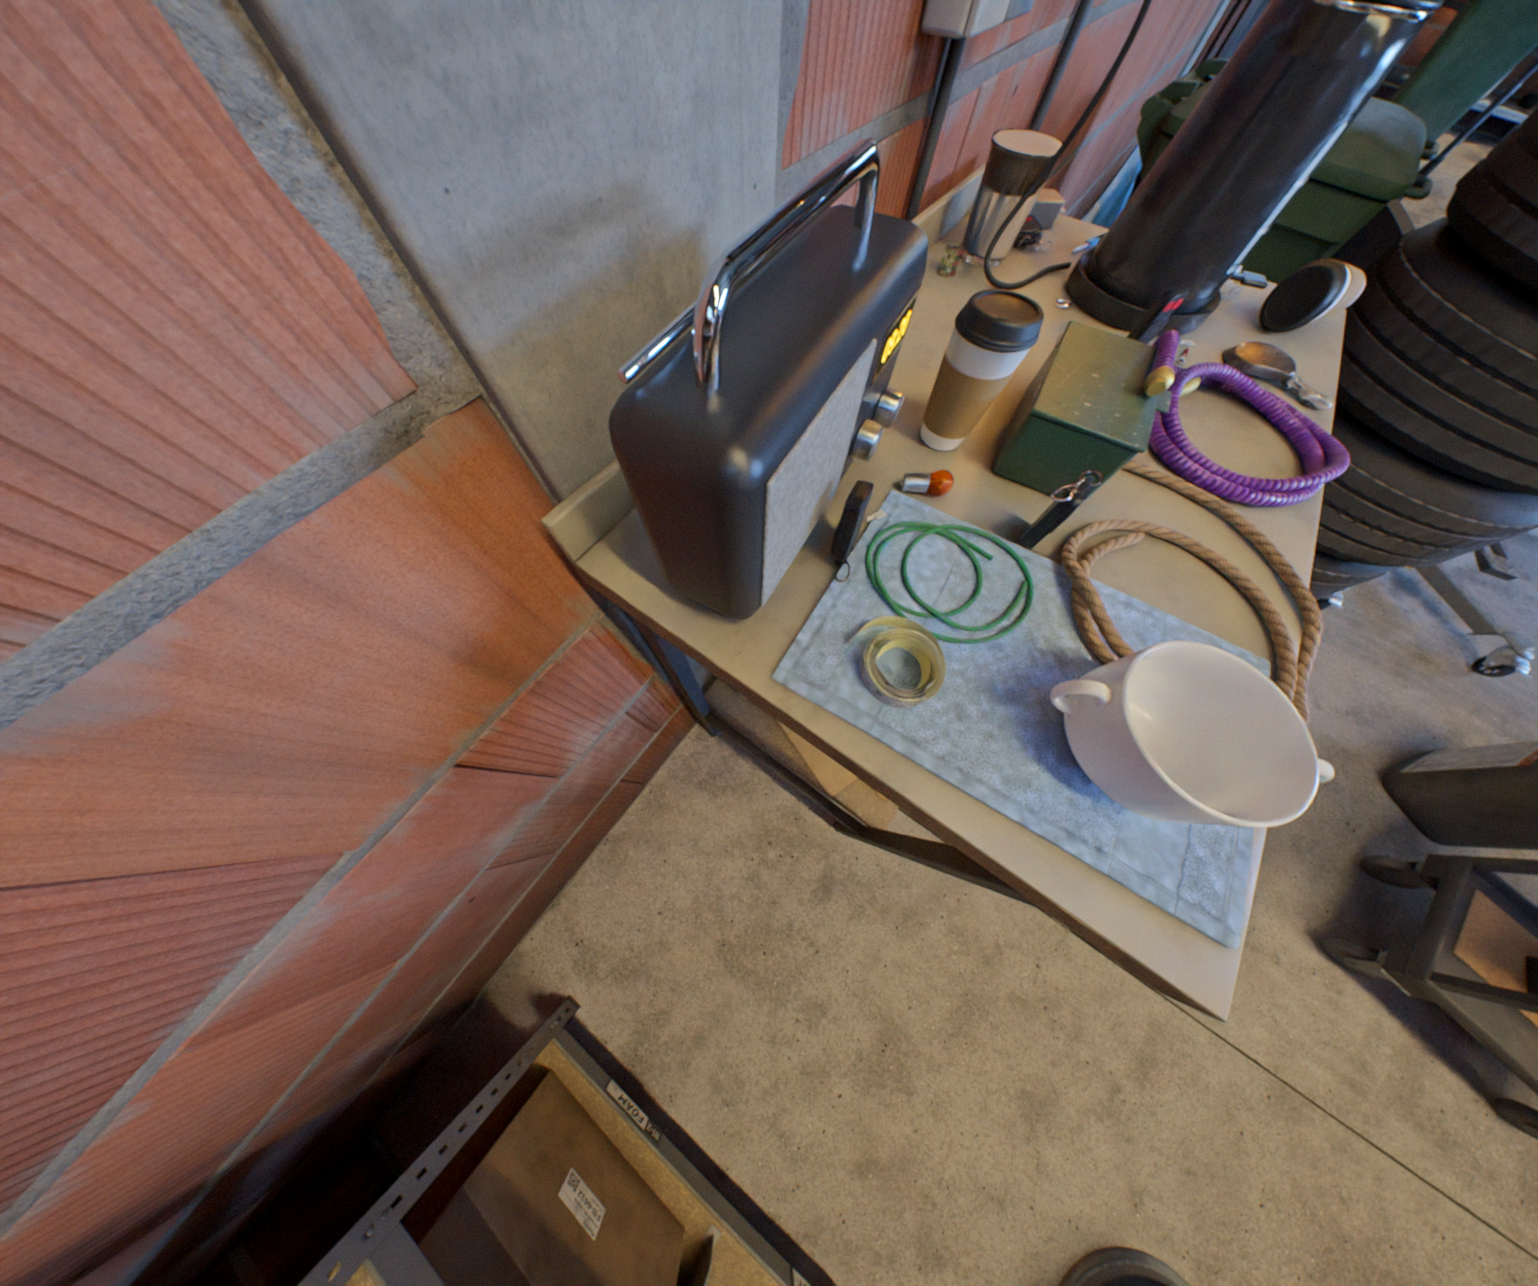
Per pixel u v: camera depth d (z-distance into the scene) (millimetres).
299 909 319
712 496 157
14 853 163
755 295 181
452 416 216
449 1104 819
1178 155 351
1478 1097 809
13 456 117
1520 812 863
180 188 115
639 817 1050
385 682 272
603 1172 653
